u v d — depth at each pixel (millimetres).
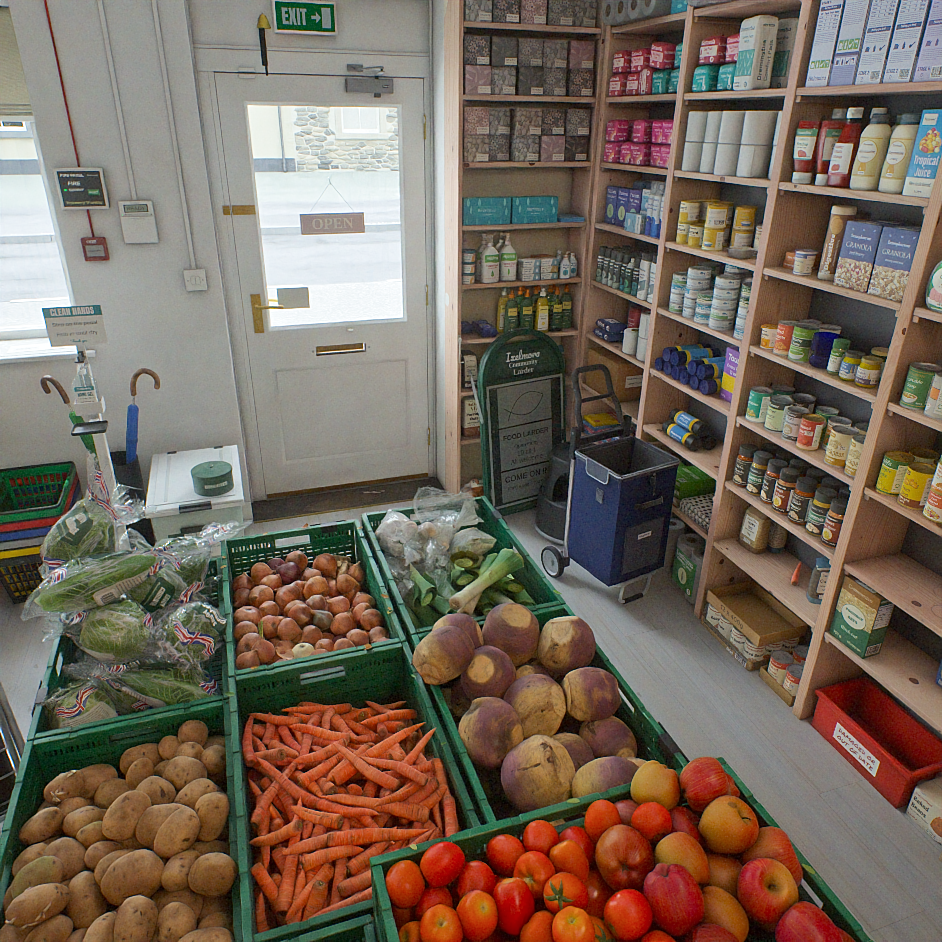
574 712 1490
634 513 2853
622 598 3098
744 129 2377
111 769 1525
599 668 1537
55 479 3234
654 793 1095
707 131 2556
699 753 2340
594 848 1077
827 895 1000
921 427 2065
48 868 1216
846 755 2318
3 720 1767
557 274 3466
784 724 2457
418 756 1426
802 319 2390
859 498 2109
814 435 2294
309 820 1291
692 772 1096
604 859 1007
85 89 2745
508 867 1044
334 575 2115
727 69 2450
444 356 3665
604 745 1461
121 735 1569
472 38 2930
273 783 1384
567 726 1618
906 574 2150
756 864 966
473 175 3325
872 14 1884
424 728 1558
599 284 3402
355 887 1187
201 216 3048
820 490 2303
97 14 2665
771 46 2268
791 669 2543
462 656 1506
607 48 3070
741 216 2571
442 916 953
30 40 2635
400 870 1014
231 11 2952
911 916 1865
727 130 2441
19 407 3129
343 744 1436
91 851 1280
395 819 1389
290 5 2971
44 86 2702
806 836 2072
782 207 2294
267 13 2994
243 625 1808
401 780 1413
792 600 2465
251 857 1319
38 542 2899
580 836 1080
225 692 1536
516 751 1343
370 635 1831
